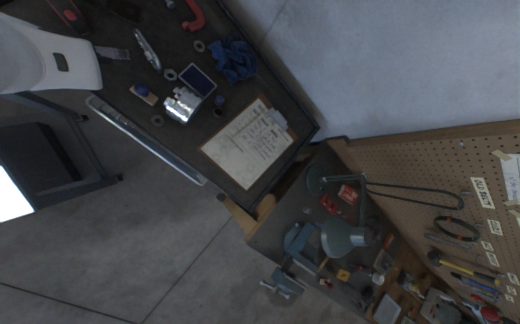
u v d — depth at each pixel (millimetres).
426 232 1083
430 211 887
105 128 1197
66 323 1169
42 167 875
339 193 1061
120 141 1237
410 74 517
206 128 655
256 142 743
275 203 897
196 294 1536
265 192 768
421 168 697
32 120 913
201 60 633
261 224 847
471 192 641
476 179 589
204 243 1540
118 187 1248
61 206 1124
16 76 220
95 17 502
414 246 1440
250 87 722
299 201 940
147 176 1322
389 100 619
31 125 850
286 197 901
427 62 471
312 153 1010
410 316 1586
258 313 1831
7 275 1040
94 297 1226
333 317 2360
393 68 532
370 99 661
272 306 1904
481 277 981
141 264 1339
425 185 760
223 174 694
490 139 471
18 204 518
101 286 1240
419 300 1588
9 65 205
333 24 535
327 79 706
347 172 1095
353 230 572
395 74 542
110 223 1240
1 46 201
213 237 1572
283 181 1192
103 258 1235
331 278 1089
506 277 945
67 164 939
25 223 1059
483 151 506
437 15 394
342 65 621
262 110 746
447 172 638
